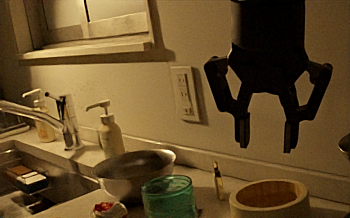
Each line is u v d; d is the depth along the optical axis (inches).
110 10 51.33
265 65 19.00
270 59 18.82
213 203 33.19
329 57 28.10
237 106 20.15
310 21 28.50
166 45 40.51
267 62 18.92
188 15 37.27
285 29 17.36
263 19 17.21
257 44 17.69
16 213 56.86
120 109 49.50
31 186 55.04
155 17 40.94
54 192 56.53
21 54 65.90
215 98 20.38
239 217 27.88
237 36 18.23
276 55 18.66
